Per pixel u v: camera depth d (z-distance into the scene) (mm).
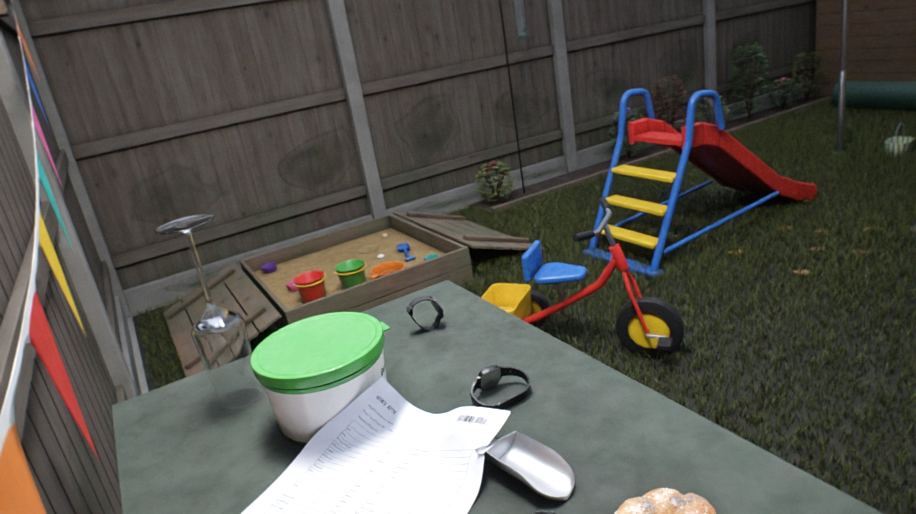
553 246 3695
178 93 3614
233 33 3688
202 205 3821
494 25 4544
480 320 950
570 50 4903
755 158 3344
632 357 2417
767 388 2093
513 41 4655
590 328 2719
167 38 3522
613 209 4024
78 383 1410
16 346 867
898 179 3755
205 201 3824
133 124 3534
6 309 981
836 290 2637
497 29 4565
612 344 2567
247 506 641
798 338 2387
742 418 2012
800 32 6310
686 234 3480
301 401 687
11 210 1332
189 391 886
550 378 774
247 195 3942
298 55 3905
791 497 540
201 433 781
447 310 1001
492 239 3546
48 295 1422
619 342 2572
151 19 3461
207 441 762
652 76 5427
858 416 1927
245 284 3360
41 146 1851
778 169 4387
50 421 1016
